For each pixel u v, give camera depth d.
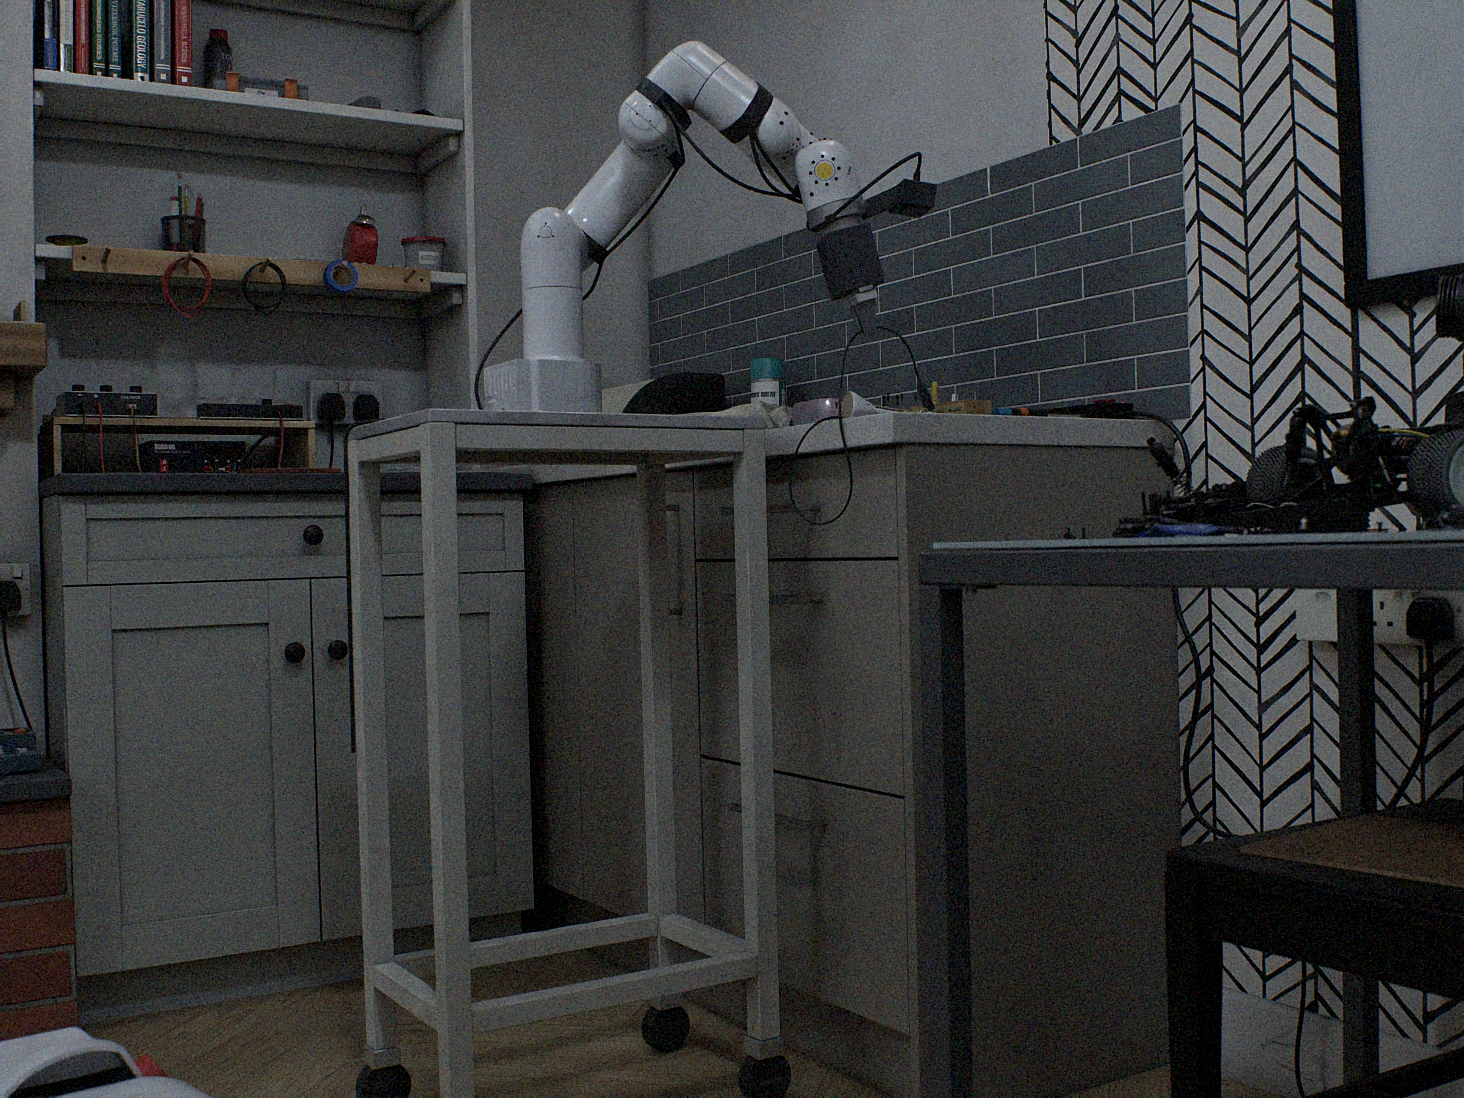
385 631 2.606
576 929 2.131
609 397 3.029
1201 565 1.109
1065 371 2.282
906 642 1.862
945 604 1.374
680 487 2.331
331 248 3.013
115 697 2.370
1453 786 1.751
